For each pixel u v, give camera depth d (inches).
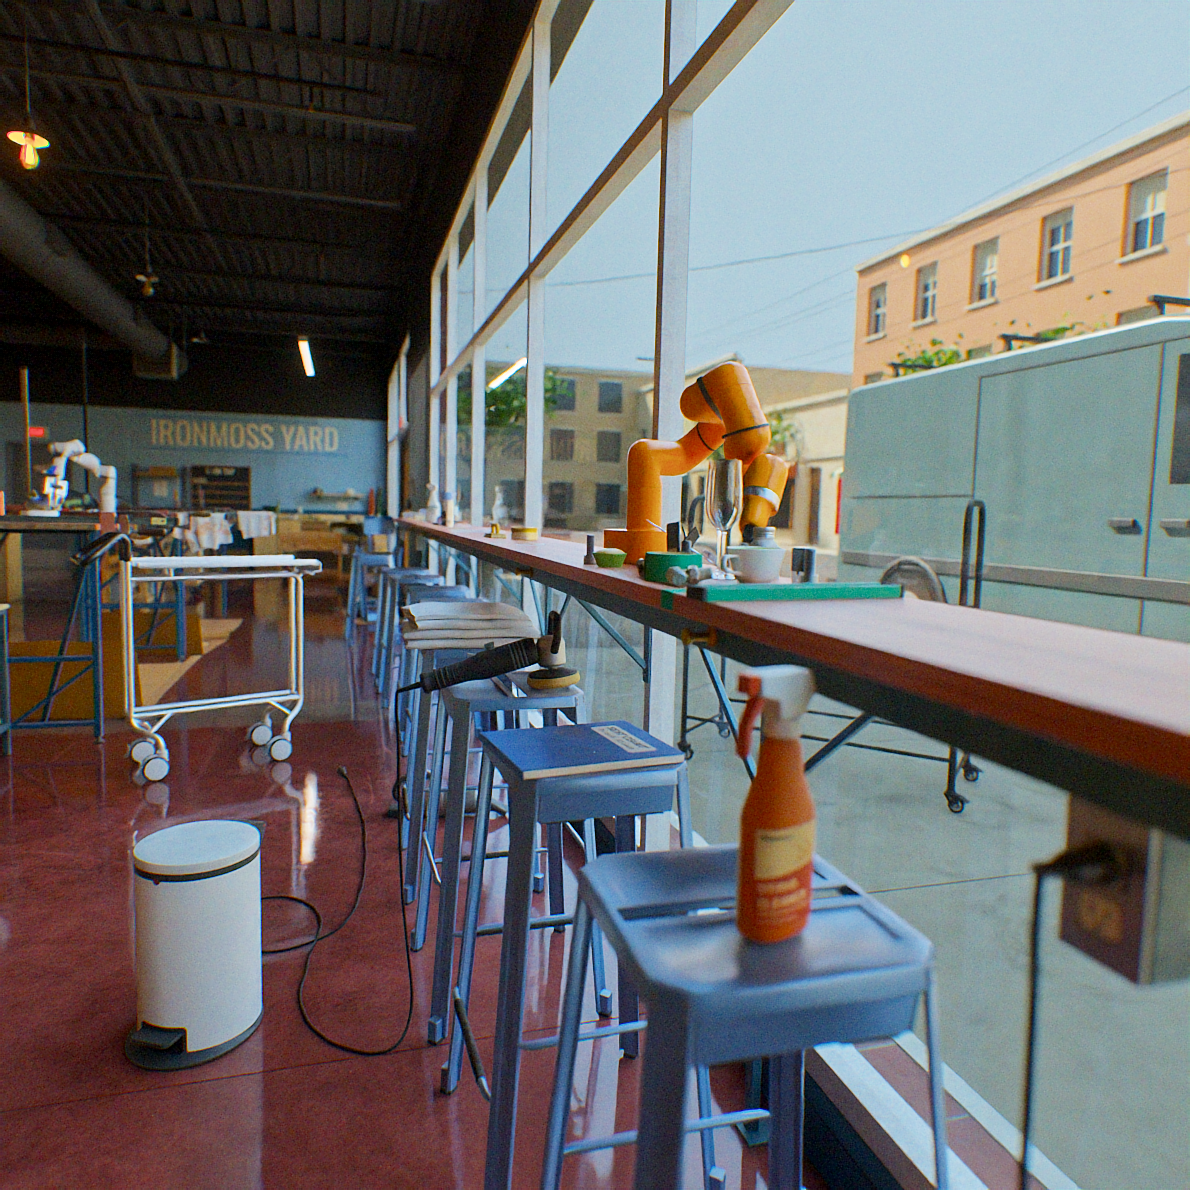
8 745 149.83
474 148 212.13
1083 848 23.37
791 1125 45.57
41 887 99.71
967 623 37.63
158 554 358.11
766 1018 30.09
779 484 62.59
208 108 251.52
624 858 40.51
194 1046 69.65
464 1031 58.86
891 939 33.56
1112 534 203.88
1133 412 198.45
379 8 198.35
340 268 423.70
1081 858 22.91
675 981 30.00
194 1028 69.55
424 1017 76.11
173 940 68.72
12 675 173.13
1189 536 185.38
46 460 559.22
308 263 410.97
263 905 96.52
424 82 235.50
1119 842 23.07
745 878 32.93
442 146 273.69
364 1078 67.84
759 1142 61.61
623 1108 65.11
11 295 491.51
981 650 30.03
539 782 52.01
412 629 99.27
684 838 55.21
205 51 219.12
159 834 74.04
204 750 155.85
